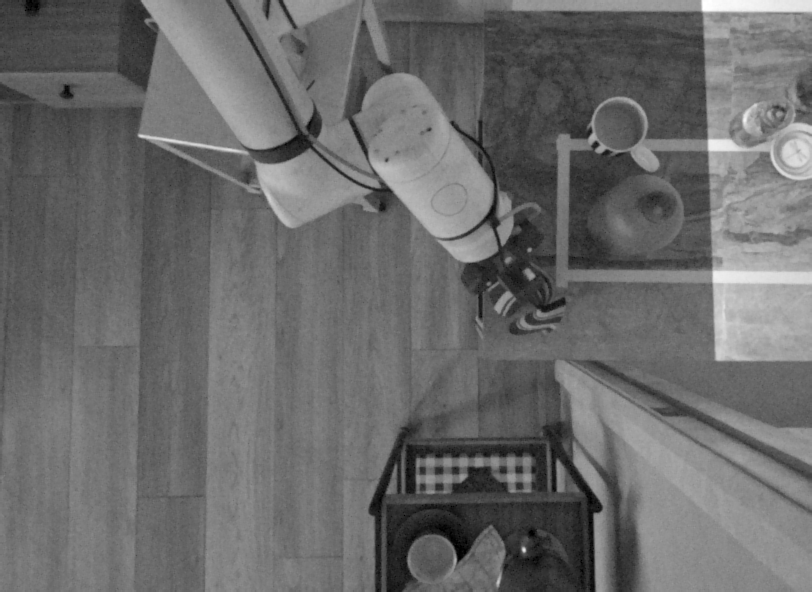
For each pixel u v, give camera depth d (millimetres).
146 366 2064
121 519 2031
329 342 2072
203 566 2022
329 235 2096
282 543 2028
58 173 2106
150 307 2077
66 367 2063
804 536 595
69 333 2070
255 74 769
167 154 2112
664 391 1207
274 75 756
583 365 1749
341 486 2041
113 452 2045
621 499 1311
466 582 1318
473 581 1326
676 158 1250
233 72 756
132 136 2115
